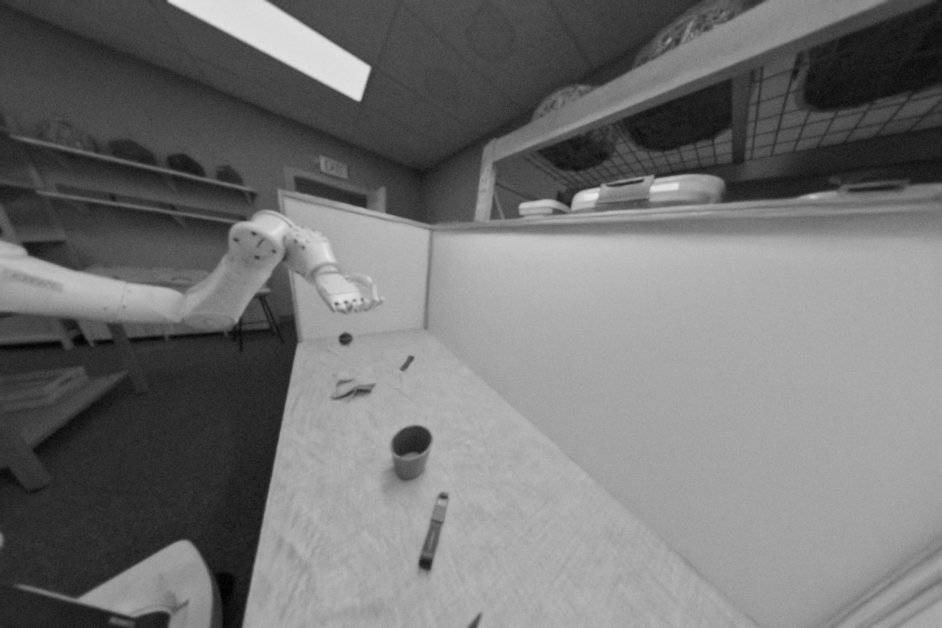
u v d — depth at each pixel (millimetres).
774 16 390
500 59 1343
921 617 256
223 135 2235
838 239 293
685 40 556
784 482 343
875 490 285
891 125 663
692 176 964
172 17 1406
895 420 272
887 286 270
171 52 1717
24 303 349
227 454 1219
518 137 887
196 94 2065
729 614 384
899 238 262
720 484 401
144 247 2168
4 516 865
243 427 1393
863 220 278
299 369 874
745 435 372
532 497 527
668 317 444
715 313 390
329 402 726
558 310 654
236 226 391
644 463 499
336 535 407
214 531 913
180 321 489
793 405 331
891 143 630
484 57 1346
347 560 377
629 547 458
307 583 346
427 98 1789
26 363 1634
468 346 1091
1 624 323
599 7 1007
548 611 356
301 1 1183
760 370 354
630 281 495
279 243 427
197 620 541
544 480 573
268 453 1258
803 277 316
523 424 763
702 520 425
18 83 1608
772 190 844
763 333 349
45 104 1686
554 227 644
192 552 616
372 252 1179
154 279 2054
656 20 1023
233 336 2337
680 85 494
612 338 535
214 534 904
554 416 694
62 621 375
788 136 807
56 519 878
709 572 422
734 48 428
